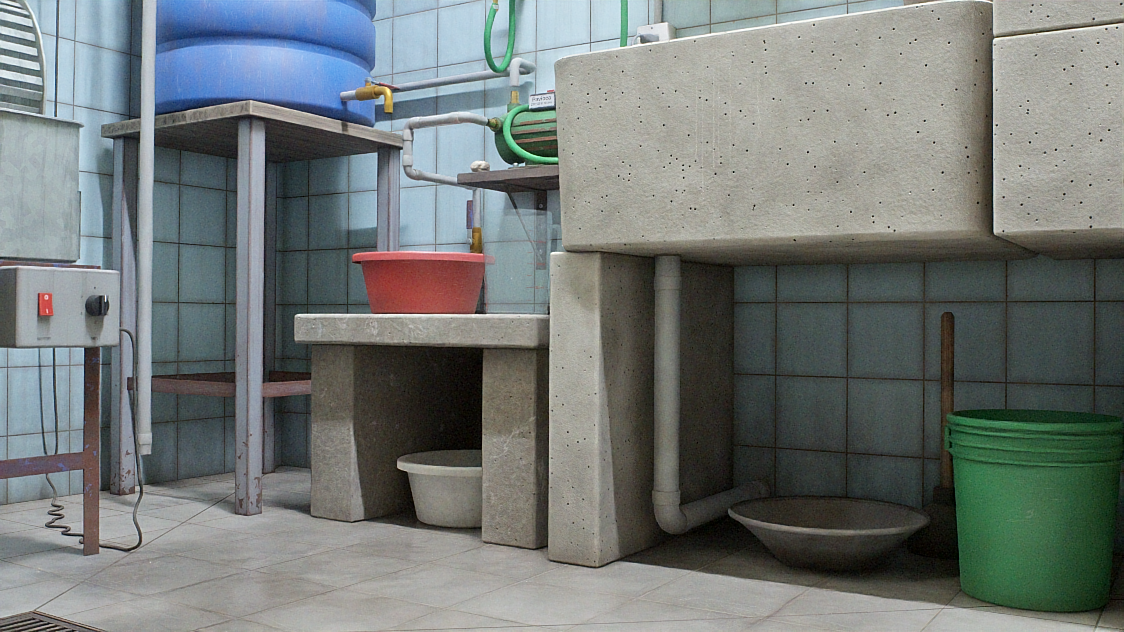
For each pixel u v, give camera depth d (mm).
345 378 2119
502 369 1913
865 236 1487
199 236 2704
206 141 2481
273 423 2795
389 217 2542
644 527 1873
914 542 1852
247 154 2180
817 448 2122
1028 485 1468
